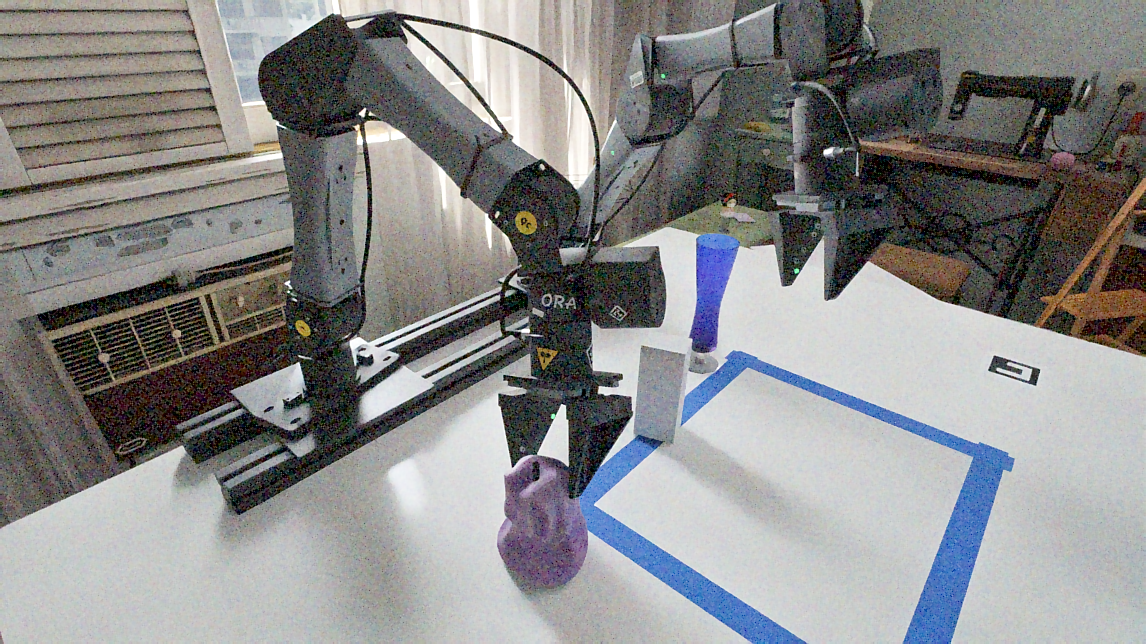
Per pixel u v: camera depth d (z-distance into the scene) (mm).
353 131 574
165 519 621
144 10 1173
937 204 2450
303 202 579
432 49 532
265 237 1468
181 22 1217
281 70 508
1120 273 1815
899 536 613
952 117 2094
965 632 520
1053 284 2284
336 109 541
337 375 716
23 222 1111
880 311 1066
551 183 509
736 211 2377
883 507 648
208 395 1424
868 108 528
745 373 881
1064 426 778
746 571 573
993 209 2325
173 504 639
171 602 536
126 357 1316
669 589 554
